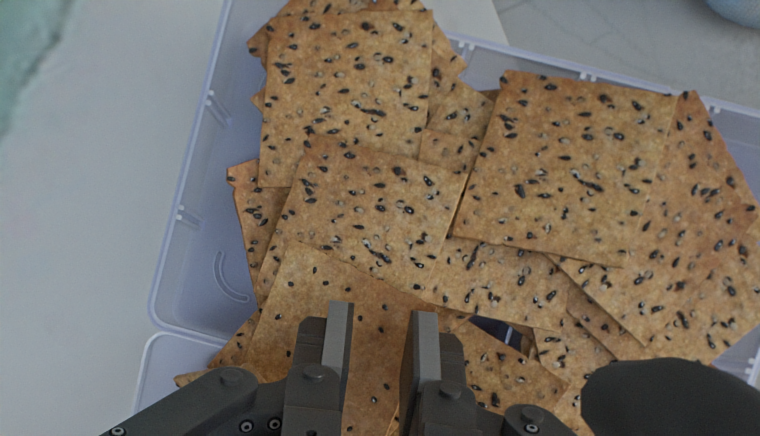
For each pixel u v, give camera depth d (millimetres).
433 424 211
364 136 289
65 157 344
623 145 273
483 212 280
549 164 277
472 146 283
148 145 341
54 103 343
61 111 343
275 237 294
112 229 345
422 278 284
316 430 205
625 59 328
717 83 327
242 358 301
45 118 343
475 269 286
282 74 291
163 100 339
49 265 348
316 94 290
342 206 288
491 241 279
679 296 278
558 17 329
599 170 274
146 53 338
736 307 281
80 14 339
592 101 275
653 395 52
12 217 348
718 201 275
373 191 285
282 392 234
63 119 343
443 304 287
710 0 312
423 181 281
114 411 352
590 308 285
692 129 284
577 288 285
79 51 340
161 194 343
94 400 352
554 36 330
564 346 290
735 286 280
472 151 283
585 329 289
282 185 293
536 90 278
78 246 347
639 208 272
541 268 283
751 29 324
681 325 283
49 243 348
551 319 284
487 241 279
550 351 290
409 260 285
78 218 346
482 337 294
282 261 291
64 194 345
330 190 288
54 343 351
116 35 339
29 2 340
